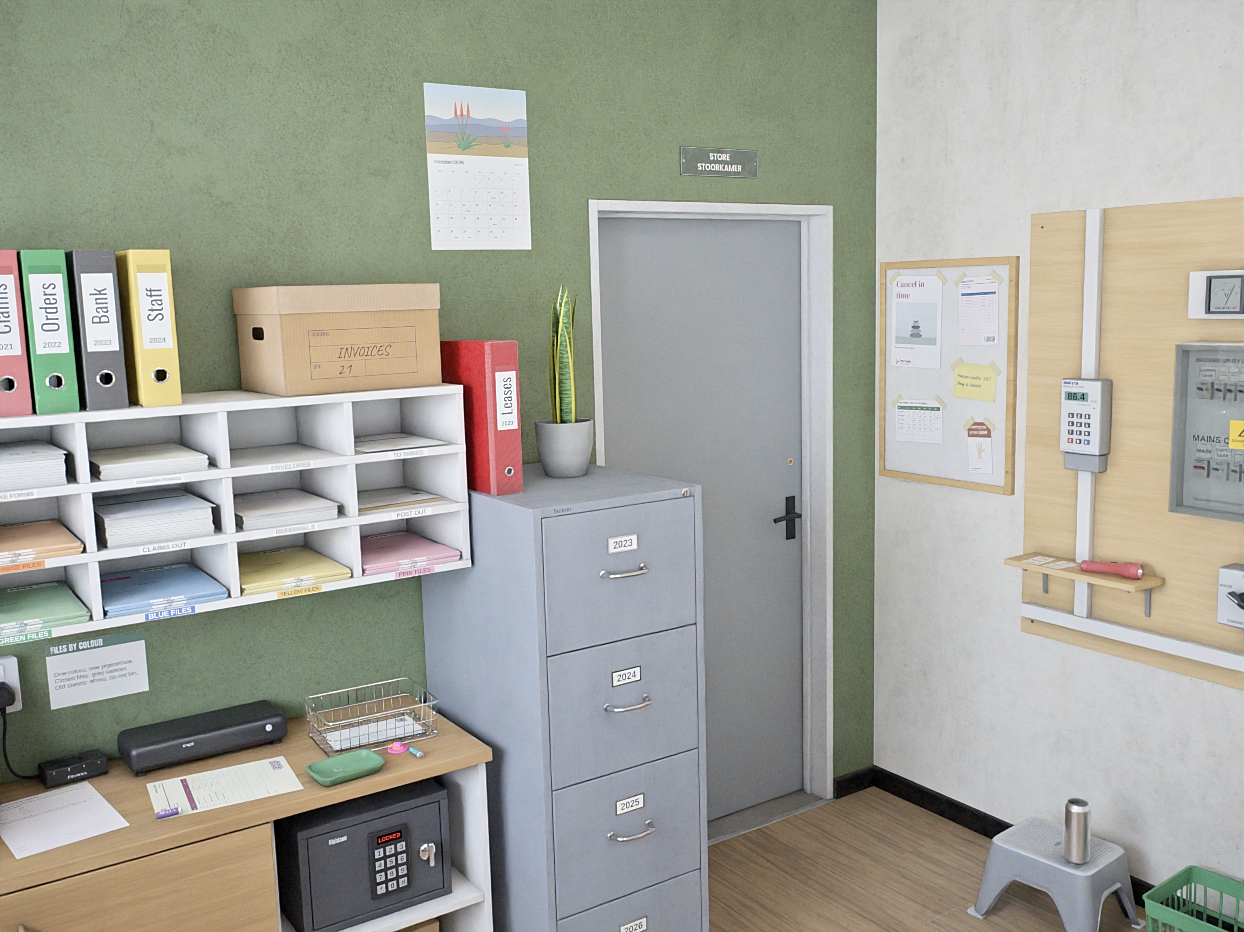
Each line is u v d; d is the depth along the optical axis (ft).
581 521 8.639
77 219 8.419
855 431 13.058
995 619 12.100
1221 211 9.656
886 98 12.586
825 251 12.537
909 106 12.336
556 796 8.776
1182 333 10.044
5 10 8.029
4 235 8.170
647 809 9.282
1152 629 10.569
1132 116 10.277
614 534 8.818
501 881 9.474
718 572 12.634
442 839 9.025
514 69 10.233
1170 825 10.687
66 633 7.608
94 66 8.375
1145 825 10.901
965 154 11.803
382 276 9.756
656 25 11.010
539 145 10.451
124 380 7.773
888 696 13.495
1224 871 10.299
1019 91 11.203
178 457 7.991
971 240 11.852
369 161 9.588
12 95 8.107
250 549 9.344
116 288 7.685
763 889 11.492
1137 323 10.380
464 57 9.959
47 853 7.417
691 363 12.126
